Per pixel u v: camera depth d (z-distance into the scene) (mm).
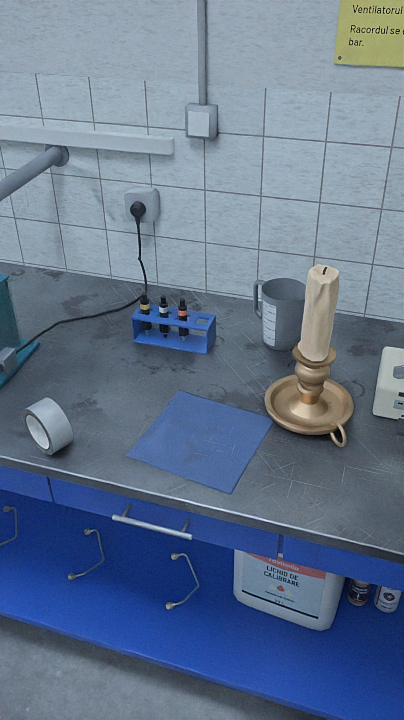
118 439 1329
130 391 1457
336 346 1589
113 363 1546
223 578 1857
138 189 1679
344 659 1655
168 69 1502
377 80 1376
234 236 1697
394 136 1428
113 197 1745
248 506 1179
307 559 1231
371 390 1447
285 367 1522
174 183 1663
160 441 1313
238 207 1646
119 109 1594
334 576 1568
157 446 1305
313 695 1582
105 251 1857
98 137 1628
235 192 1624
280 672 1630
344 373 1499
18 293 1826
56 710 1755
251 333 1642
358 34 1332
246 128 1521
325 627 1704
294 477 1236
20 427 1364
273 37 1391
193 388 1463
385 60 1344
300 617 1701
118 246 1833
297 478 1233
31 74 1613
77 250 1887
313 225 1610
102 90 1579
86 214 1804
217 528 1256
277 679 1616
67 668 1850
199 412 1393
